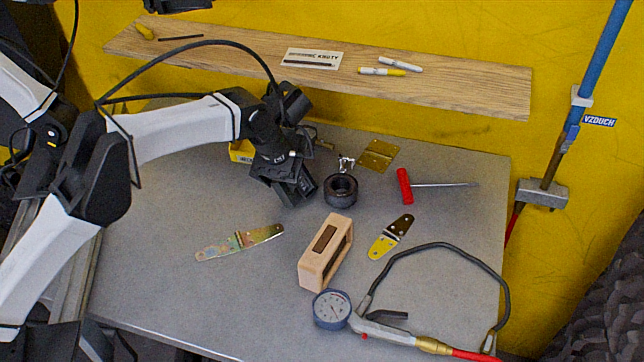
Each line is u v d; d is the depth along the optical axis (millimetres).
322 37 1052
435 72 945
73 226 614
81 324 823
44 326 780
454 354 755
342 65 974
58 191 623
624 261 809
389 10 960
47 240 611
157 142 648
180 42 1063
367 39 1021
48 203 629
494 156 1090
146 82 1329
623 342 770
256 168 900
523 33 907
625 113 952
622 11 785
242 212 999
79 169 626
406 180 1017
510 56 946
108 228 981
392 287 861
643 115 943
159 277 893
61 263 643
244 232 958
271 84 807
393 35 995
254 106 727
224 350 789
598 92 940
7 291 609
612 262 902
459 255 904
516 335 1604
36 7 1190
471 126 1088
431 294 848
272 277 885
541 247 1283
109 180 601
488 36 933
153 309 847
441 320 813
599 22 851
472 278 868
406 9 948
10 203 1541
